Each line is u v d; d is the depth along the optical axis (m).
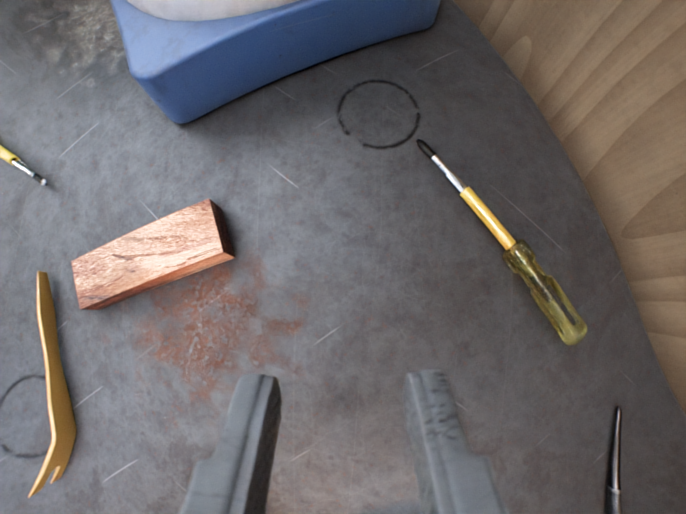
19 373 0.229
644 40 0.167
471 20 0.304
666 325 0.236
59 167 0.255
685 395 0.243
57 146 0.258
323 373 0.234
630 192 0.227
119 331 0.236
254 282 0.242
